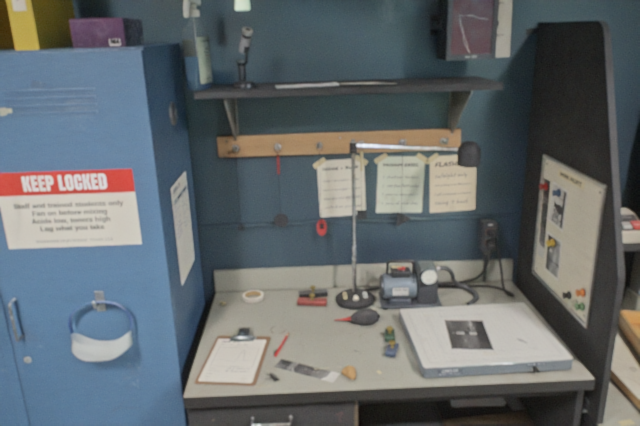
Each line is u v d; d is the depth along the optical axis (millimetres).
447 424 1828
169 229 1534
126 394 1608
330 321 1782
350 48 1781
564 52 1606
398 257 2006
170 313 1535
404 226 1971
